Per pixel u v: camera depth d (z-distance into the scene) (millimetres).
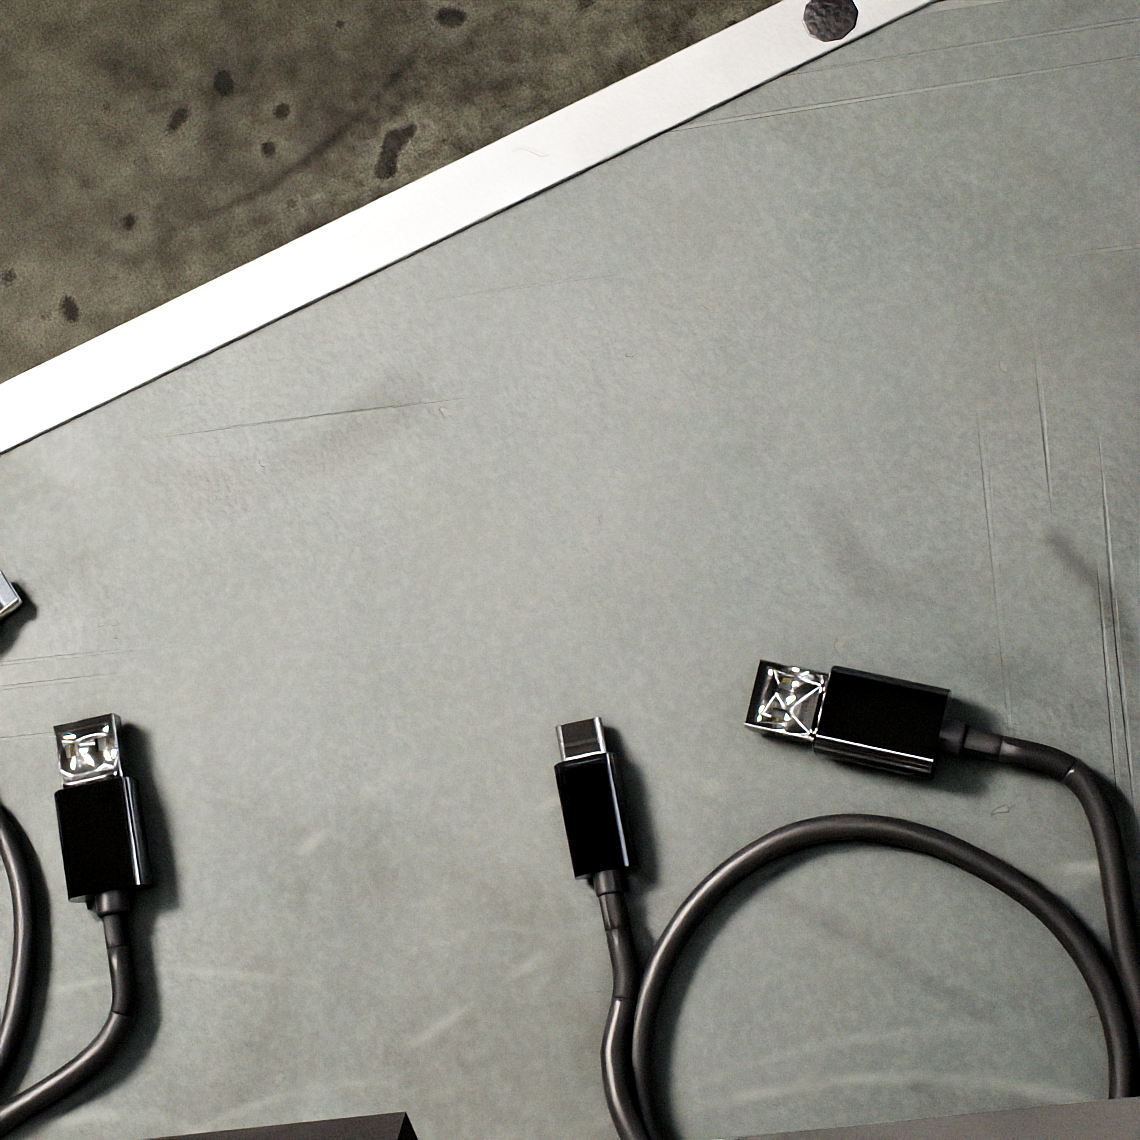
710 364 514
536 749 506
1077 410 493
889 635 493
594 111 530
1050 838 478
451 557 519
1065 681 483
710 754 497
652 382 516
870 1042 478
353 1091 501
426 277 533
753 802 493
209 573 532
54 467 546
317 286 538
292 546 528
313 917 511
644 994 486
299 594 526
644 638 505
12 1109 514
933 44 516
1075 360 495
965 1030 474
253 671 525
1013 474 493
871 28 519
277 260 542
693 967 489
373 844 511
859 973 481
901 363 504
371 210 539
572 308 524
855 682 485
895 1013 478
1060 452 492
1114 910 468
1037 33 511
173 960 516
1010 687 485
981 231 505
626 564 509
